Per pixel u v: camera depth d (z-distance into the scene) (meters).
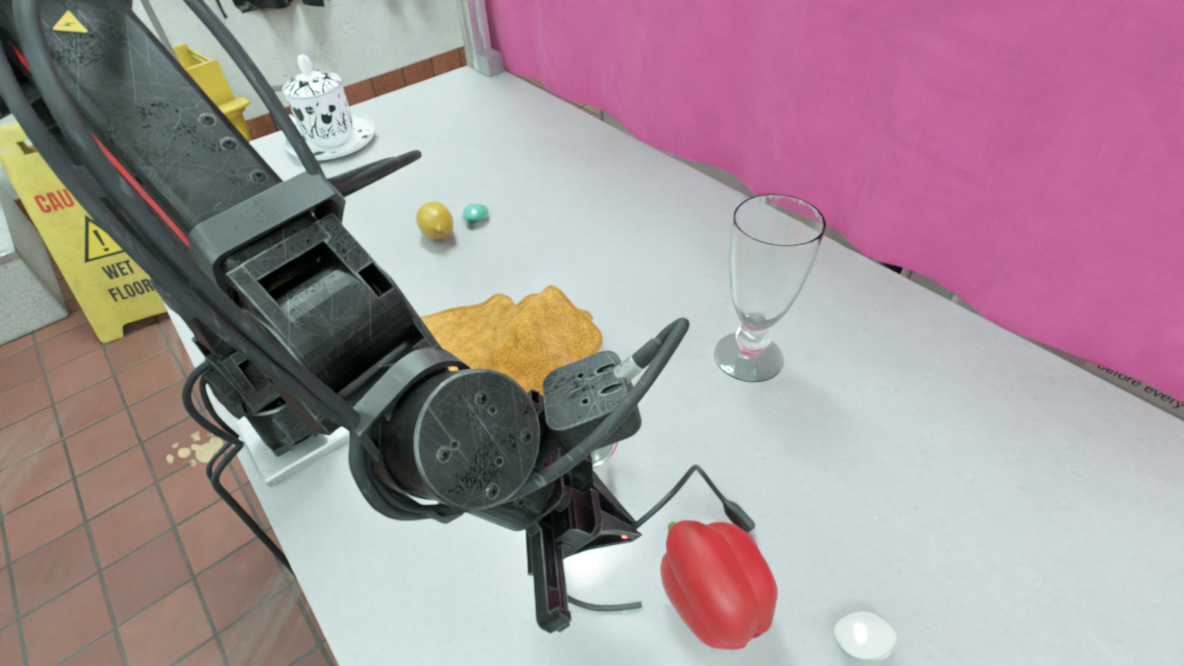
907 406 0.599
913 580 0.482
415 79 2.955
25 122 0.183
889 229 0.720
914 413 0.593
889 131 0.670
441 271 0.783
